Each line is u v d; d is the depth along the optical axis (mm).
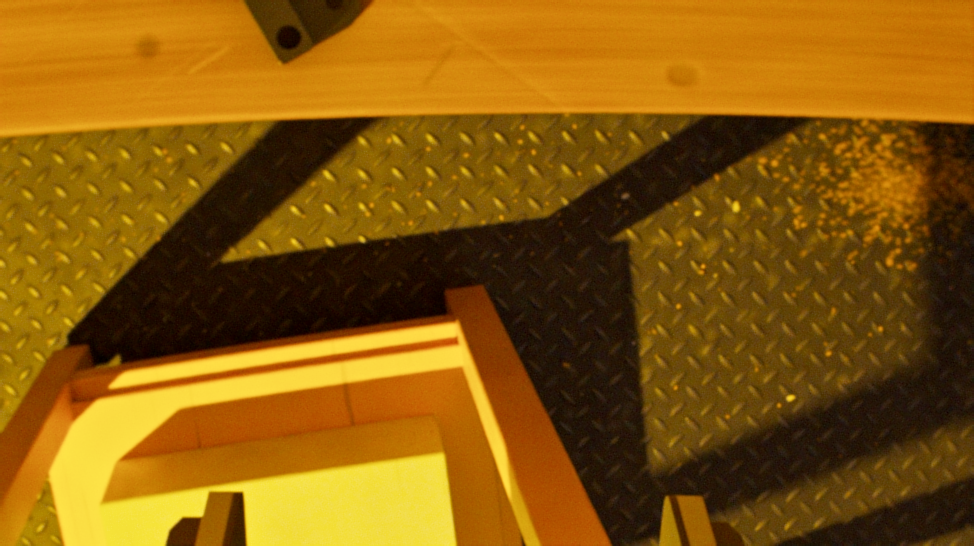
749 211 1331
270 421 1194
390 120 1261
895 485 1450
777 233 1341
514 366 1058
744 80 400
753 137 1305
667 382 1382
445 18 385
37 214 1250
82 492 1195
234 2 376
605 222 1319
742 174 1317
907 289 1376
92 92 379
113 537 1107
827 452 1428
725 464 1419
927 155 1330
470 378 1120
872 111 408
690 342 1370
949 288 1381
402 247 1305
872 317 1382
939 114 410
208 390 1178
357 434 1179
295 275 1302
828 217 1341
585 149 1292
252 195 1270
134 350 1307
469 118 1269
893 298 1378
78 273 1275
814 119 1305
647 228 1325
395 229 1298
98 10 371
